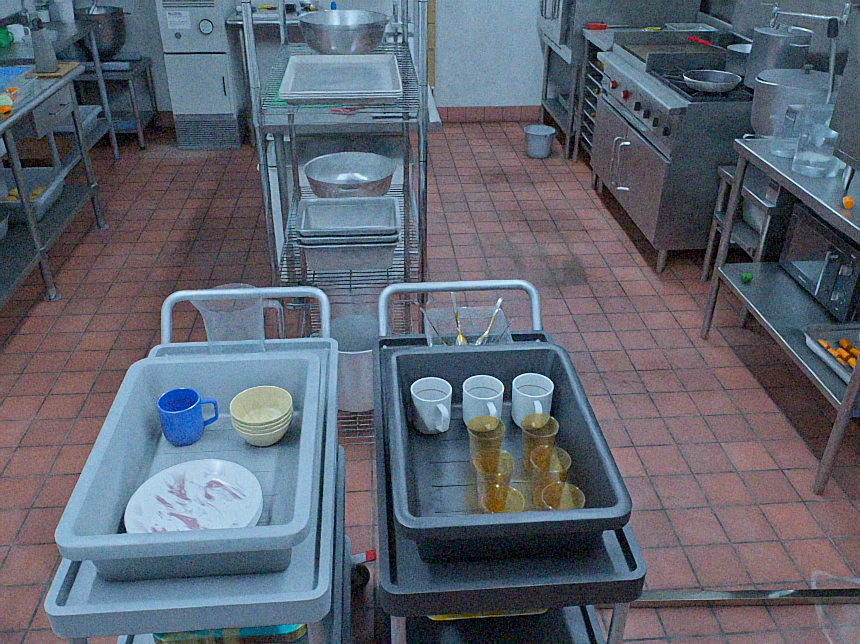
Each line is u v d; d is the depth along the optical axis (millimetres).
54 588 1188
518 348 1601
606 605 2173
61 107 3786
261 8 5617
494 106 6243
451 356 1592
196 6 5143
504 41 5994
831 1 3555
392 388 1475
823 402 3029
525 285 1869
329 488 1383
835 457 2495
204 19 5168
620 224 4521
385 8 5799
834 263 2855
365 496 2559
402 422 1394
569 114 5360
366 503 2531
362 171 2957
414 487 1409
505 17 5903
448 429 1563
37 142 4722
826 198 2469
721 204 3684
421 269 2261
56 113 3620
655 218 3802
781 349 3361
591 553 1289
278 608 1179
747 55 3768
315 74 2286
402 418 1414
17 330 3448
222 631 1488
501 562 1271
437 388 1575
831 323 2722
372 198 2528
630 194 4152
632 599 1238
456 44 5975
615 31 4481
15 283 3301
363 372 2590
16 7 4959
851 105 2349
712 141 3597
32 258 3490
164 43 5248
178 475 1397
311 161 2861
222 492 1370
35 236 3523
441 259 4102
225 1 5277
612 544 1307
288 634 1480
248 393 1540
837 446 2469
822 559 2341
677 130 3555
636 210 4067
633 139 4075
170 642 1463
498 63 6076
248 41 1898
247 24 1878
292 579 1238
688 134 3570
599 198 4873
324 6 5756
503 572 1253
